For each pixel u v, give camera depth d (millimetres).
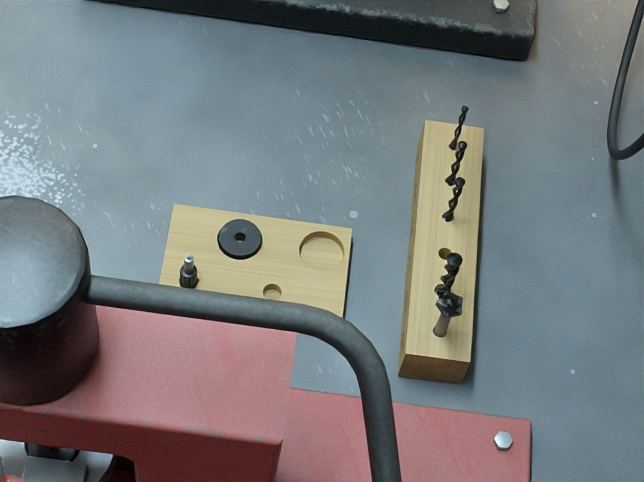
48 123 1012
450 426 904
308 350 941
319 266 967
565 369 952
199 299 601
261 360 673
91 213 978
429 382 937
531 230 1005
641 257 1002
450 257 885
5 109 1014
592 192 1026
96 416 652
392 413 622
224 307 601
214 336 677
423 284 929
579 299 980
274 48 1064
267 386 667
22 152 997
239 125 1026
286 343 679
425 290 927
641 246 1006
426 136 989
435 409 908
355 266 976
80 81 1032
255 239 959
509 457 897
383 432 619
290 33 1073
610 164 1040
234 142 1018
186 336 676
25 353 597
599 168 1037
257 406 661
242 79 1047
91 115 1018
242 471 692
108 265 959
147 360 667
